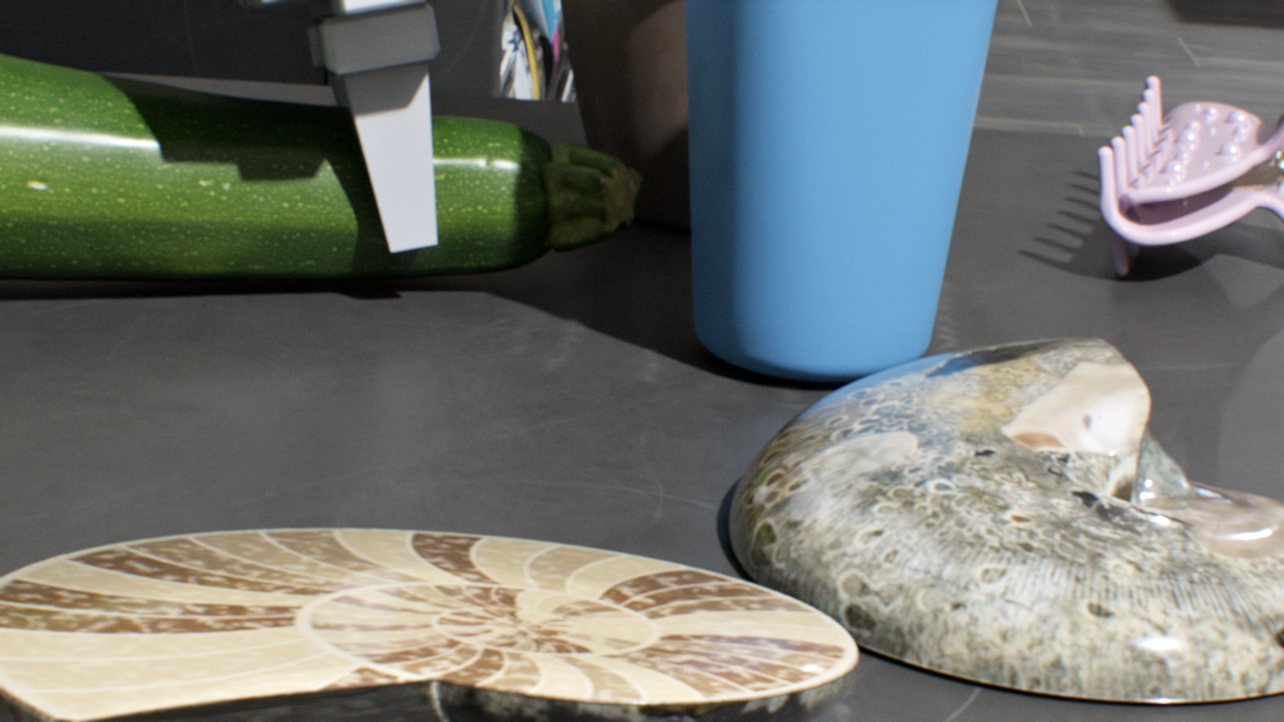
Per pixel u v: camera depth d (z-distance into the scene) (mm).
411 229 617
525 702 365
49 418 546
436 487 522
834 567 468
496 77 1858
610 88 687
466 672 372
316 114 626
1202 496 501
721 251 582
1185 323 650
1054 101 5216
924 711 441
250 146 613
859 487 480
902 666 457
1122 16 6068
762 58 559
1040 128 4997
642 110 683
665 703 366
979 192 755
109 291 627
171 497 510
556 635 396
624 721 366
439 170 624
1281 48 5834
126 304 618
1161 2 6257
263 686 356
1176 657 446
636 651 391
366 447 540
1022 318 646
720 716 371
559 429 556
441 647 384
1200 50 5761
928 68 562
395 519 506
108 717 337
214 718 351
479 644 387
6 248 602
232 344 596
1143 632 447
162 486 515
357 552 438
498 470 533
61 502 504
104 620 382
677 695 370
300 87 828
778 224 571
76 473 518
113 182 601
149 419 548
